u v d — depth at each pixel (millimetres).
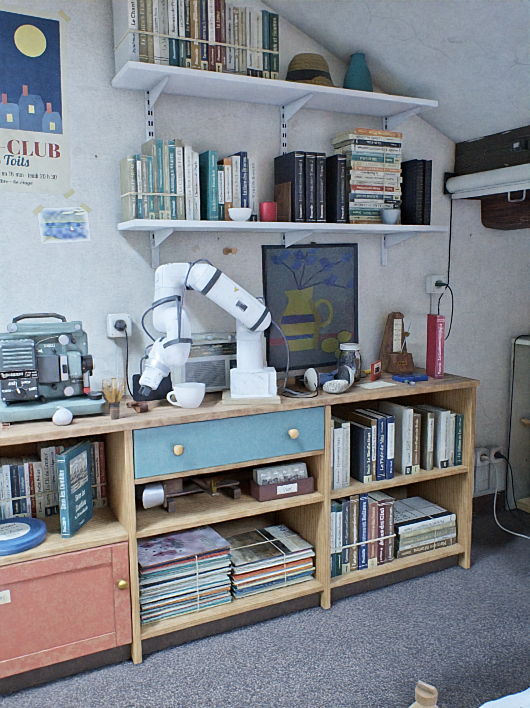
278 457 1951
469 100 2225
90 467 1869
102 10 1909
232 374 1949
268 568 2038
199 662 1827
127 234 2025
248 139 2166
